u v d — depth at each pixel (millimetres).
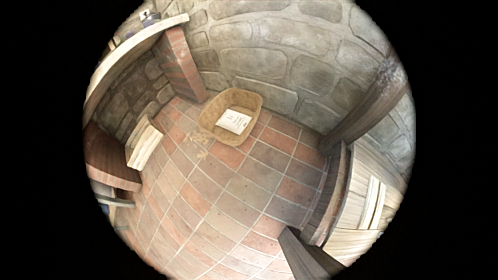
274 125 610
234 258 214
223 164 507
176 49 344
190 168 496
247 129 469
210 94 833
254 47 356
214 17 247
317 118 470
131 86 392
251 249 253
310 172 441
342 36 117
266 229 315
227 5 175
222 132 599
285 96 493
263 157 511
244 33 299
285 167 473
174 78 632
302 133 565
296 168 463
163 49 344
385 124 158
